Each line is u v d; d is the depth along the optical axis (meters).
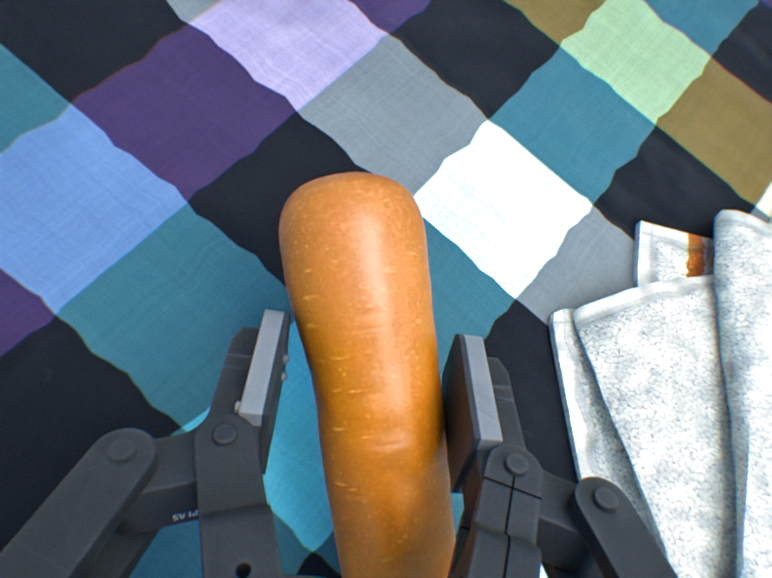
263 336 0.143
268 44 0.262
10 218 0.216
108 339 0.209
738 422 0.209
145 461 0.110
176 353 0.212
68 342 0.206
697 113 0.297
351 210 0.142
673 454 0.211
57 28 0.245
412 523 0.144
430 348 0.152
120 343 0.210
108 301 0.213
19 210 0.218
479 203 0.256
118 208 0.225
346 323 0.142
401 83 0.268
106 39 0.248
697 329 0.235
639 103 0.292
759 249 0.247
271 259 0.230
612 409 0.221
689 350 0.230
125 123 0.237
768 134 0.301
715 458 0.211
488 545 0.103
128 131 0.236
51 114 0.232
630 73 0.297
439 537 0.149
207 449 0.114
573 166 0.272
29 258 0.213
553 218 0.260
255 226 0.233
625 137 0.283
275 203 0.238
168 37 0.254
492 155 0.265
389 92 0.266
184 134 0.240
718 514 0.204
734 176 0.288
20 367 0.201
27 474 0.191
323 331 0.145
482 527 0.106
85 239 0.219
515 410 0.143
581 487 0.122
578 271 0.254
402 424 0.144
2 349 0.202
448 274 0.242
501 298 0.243
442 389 0.167
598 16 0.305
